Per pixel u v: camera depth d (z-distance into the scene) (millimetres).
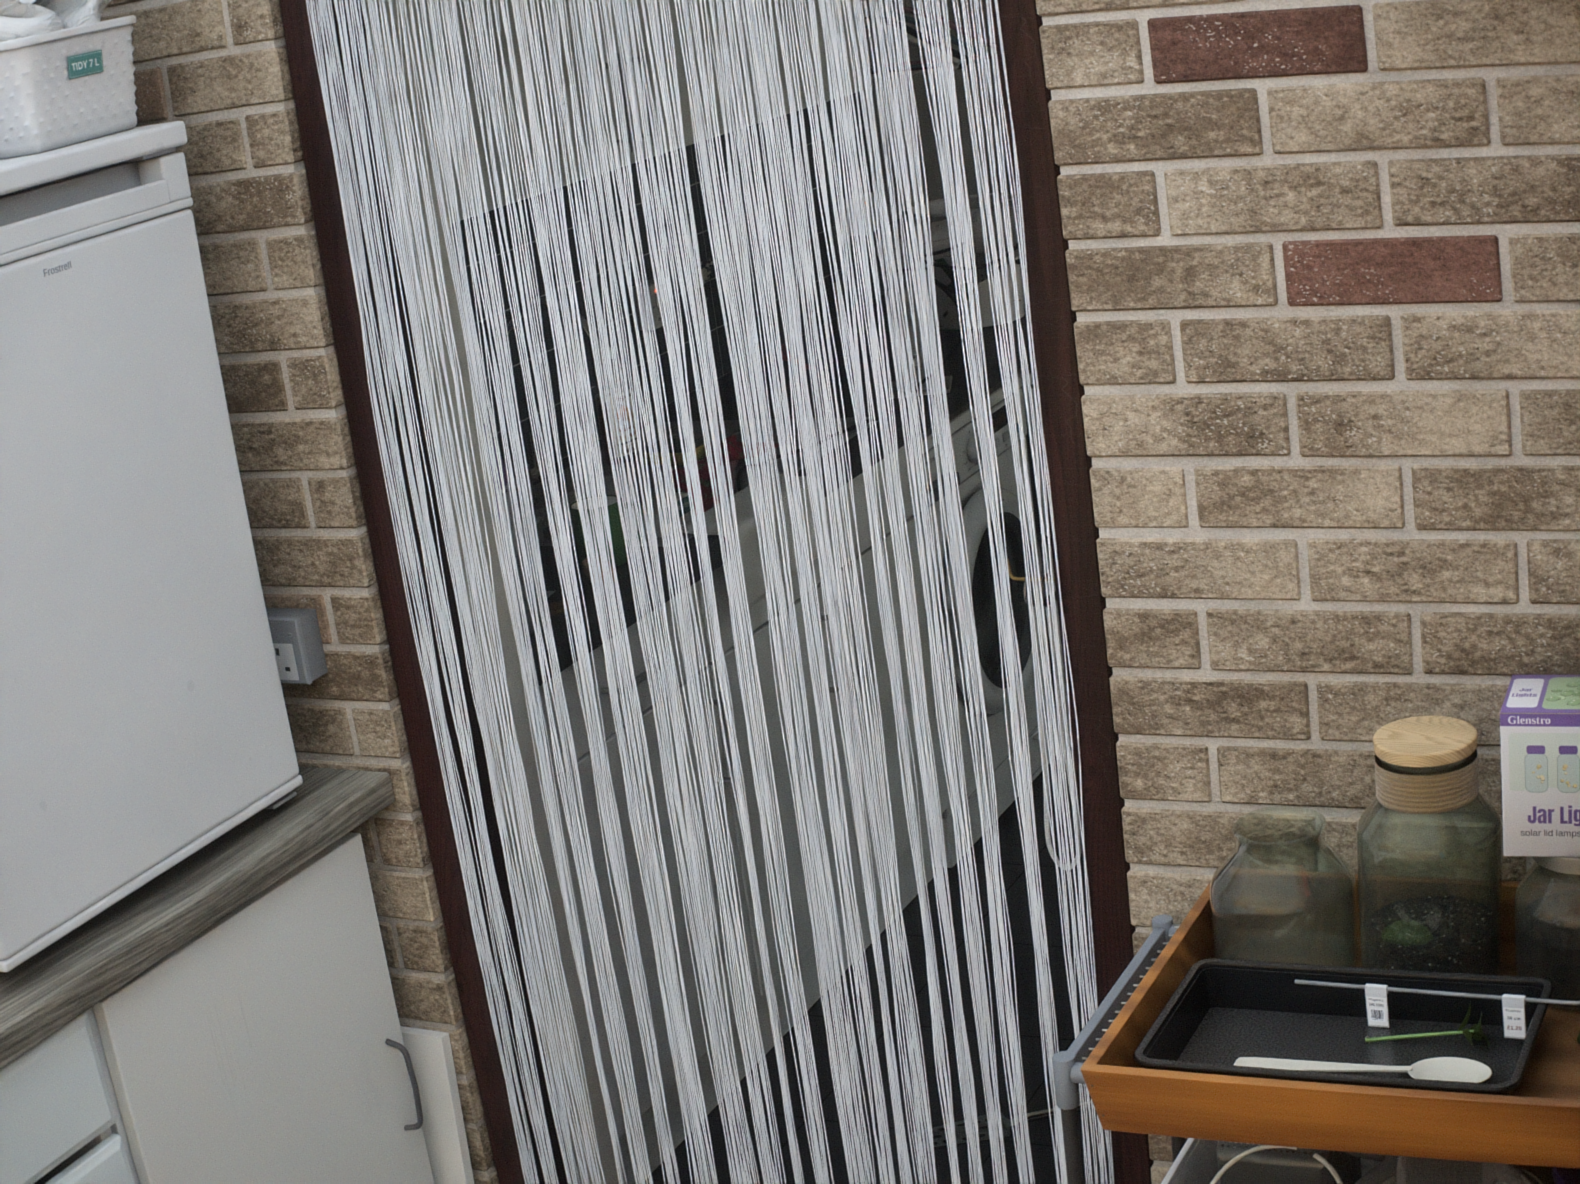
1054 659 2643
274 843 2891
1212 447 2448
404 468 2983
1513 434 2303
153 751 2750
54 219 2580
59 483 2602
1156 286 2420
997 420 4911
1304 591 2458
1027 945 4415
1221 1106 2131
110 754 2683
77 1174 2583
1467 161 2233
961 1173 3657
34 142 2616
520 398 4391
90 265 2636
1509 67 2187
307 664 3045
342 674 3076
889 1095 3934
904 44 2458
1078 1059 2371
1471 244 2258
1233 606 2500
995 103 5531
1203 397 2435
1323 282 2339
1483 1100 2005
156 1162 2702
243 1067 2851
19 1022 2472
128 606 2709
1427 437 2340
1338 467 2396
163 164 2744
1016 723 2665
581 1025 3478
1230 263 2376
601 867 3538
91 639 2653
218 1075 2808
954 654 4670
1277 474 2427
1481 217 2245
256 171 2889
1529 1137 2001
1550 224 2219
